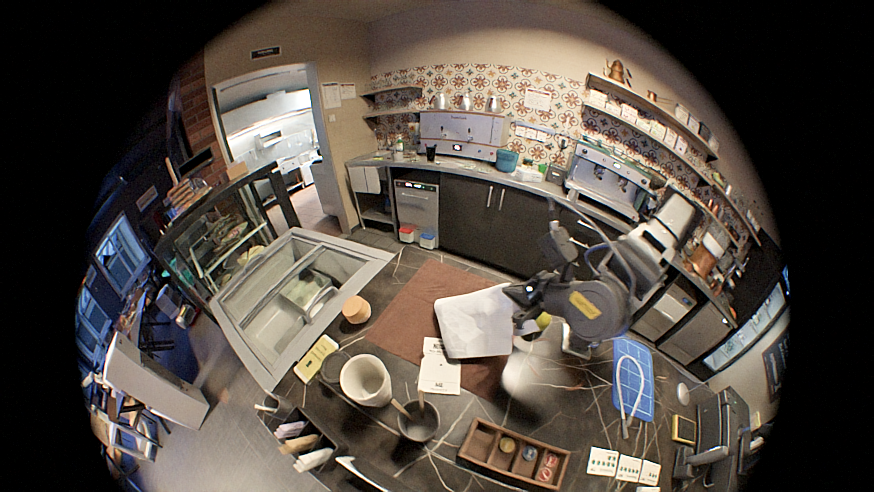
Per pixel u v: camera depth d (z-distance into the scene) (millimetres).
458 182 1409
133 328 624
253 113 1601
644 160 791
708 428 174
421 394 256
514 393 377
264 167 555
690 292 892
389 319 480
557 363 410
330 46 603
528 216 1348
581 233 1204
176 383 776
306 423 293
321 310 529
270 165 574
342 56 781
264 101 1591
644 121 533
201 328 1523
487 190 1353
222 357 1339
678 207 137
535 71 734
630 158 728
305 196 3490
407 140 1780
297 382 383
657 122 446
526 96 967
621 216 1081
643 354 403
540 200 1206
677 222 134
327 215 2762
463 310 405
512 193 1276
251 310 534
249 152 2499
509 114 1175
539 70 711
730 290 584
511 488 271
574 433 318
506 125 1153
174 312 1589
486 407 363
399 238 2227
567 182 1058
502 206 1395
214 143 544
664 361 384
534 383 387
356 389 321
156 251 264
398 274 571
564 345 424
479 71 923
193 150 424
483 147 1302
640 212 983
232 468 808
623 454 268
